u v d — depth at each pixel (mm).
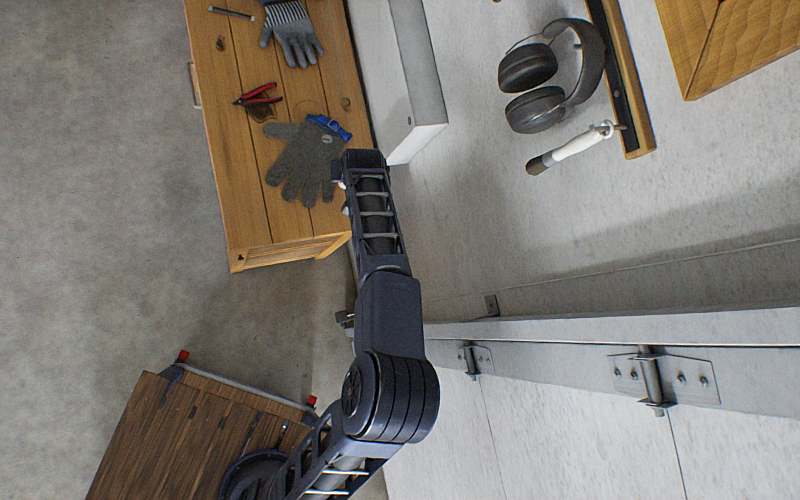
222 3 1365
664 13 620
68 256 1957
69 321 1927
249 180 1319
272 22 1379
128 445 1204
